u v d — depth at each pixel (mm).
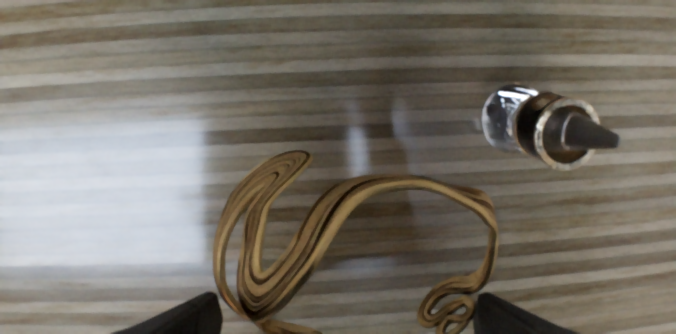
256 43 180
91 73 177
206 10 177
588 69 190
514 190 194
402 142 188
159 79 179
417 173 190
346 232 191
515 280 198
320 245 105
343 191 118
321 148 186
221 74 181
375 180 121
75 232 184
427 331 199
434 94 187
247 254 122
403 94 186
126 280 188
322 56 182
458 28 184
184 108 181
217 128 183
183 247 188
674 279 204
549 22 186
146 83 179
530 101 161
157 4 176
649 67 191
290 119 184
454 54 185
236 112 183
